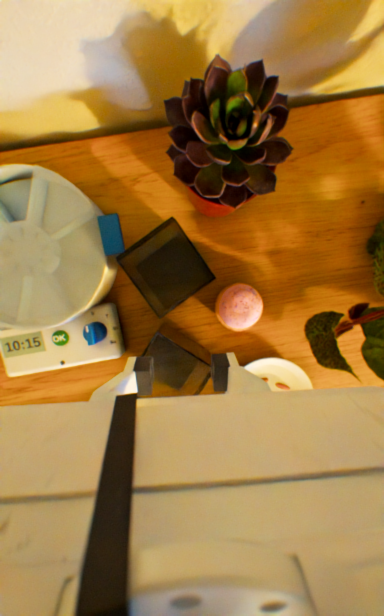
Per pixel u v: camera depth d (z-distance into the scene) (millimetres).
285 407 101
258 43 243
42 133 314
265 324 354
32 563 59
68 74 241
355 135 332
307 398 105
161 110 310
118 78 254
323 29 240
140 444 85
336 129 330
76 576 55
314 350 326
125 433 82
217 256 340
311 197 338
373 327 316
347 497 72
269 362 344
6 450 83
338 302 356
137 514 68
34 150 314
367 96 352
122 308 341
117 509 57
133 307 342
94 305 316
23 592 53
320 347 319
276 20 223
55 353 314
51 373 346
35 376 346
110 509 57
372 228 347
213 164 225
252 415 97
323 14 225
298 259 346
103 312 311
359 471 78
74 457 81
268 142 215
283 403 102
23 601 52
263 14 216
